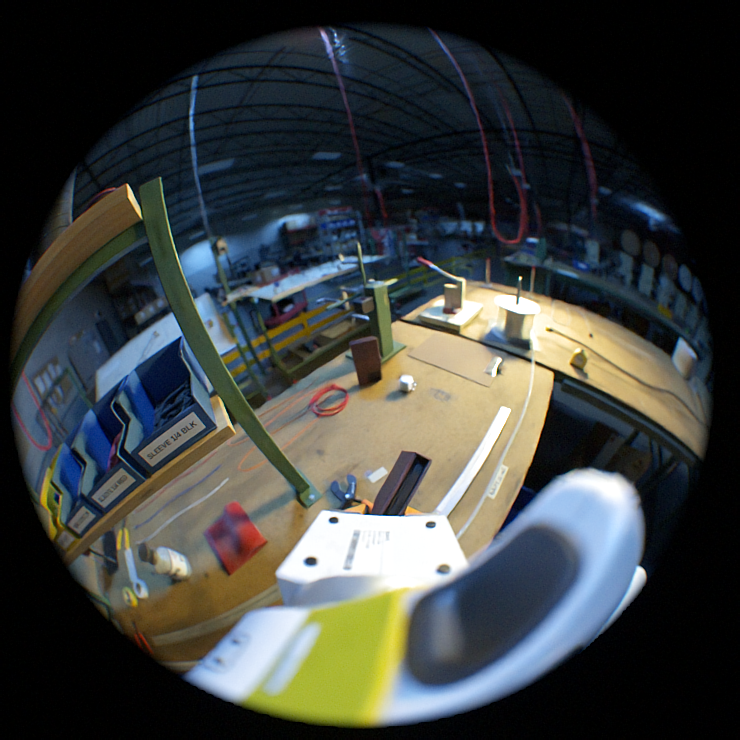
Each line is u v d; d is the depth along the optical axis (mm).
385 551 78
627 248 1479
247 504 406
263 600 222
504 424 466
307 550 76
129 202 56
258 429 297
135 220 88
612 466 582
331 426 574
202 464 509
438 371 680
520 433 432
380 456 476
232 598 213
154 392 232
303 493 421
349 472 454
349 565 68
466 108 1855
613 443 619
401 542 85
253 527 347
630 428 821
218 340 1533
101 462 122
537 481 966
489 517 306
